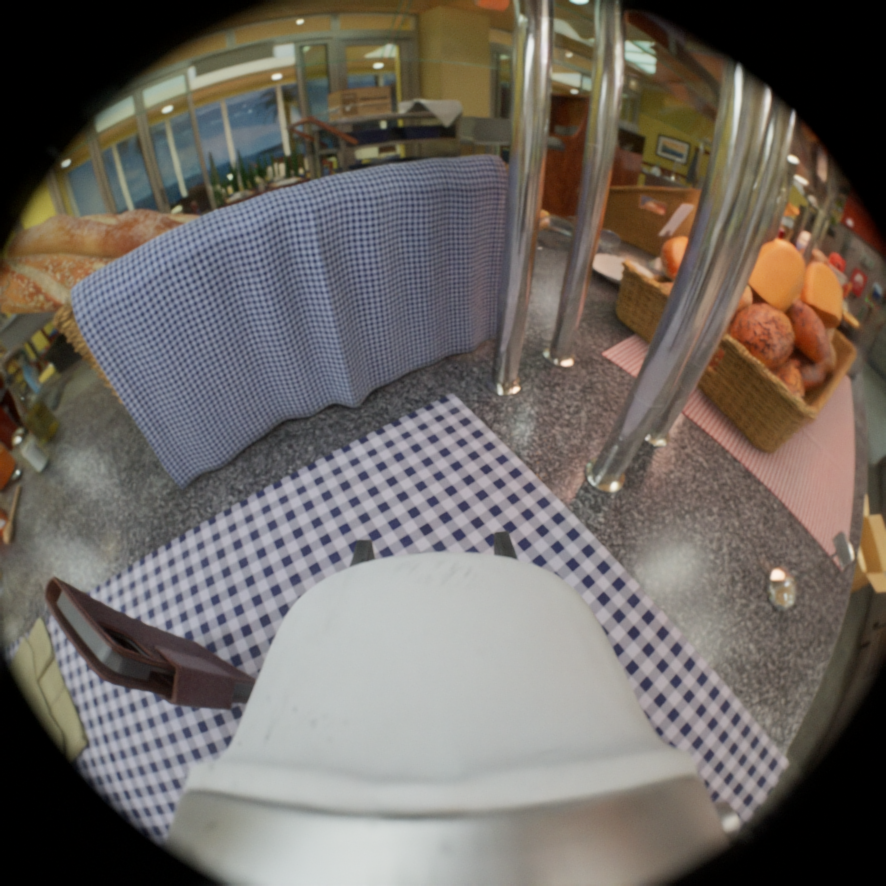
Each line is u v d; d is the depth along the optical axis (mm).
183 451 298
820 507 286
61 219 142
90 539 275
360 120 1209
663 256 481
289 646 52
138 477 333
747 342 326
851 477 309
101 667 87
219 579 265
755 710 170
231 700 163
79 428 393
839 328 543
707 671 204
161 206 2315
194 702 129
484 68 2566
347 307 303
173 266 186
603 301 557
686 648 220
